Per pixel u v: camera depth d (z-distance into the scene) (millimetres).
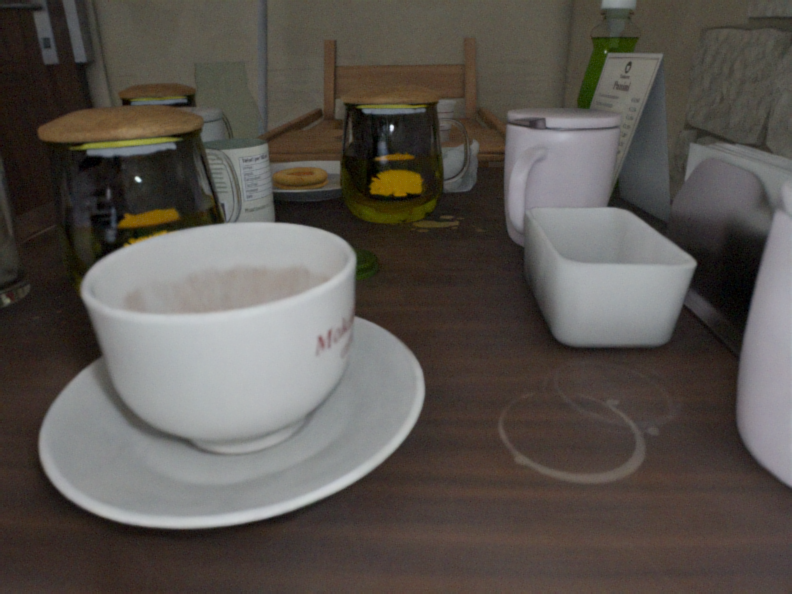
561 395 246
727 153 314
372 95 439
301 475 184
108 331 166
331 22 1302
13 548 169
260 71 1200
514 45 1300
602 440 217
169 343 159
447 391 250
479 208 544
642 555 166
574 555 166
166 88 600
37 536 174
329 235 226
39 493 192
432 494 191
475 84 1229
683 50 702
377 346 255
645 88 444
